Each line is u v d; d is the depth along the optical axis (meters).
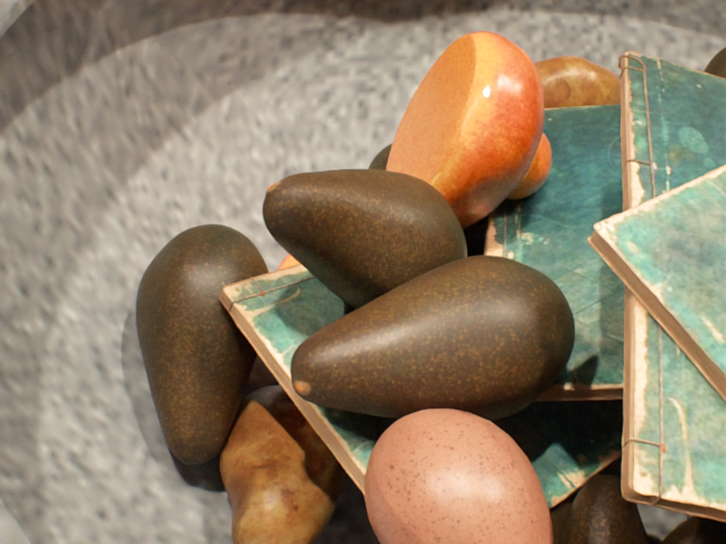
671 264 0.268
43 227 0.376
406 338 0.289
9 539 0.145
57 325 0.364
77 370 0.362
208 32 0.473
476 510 0.246
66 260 0.384
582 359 0.341
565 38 0.552
